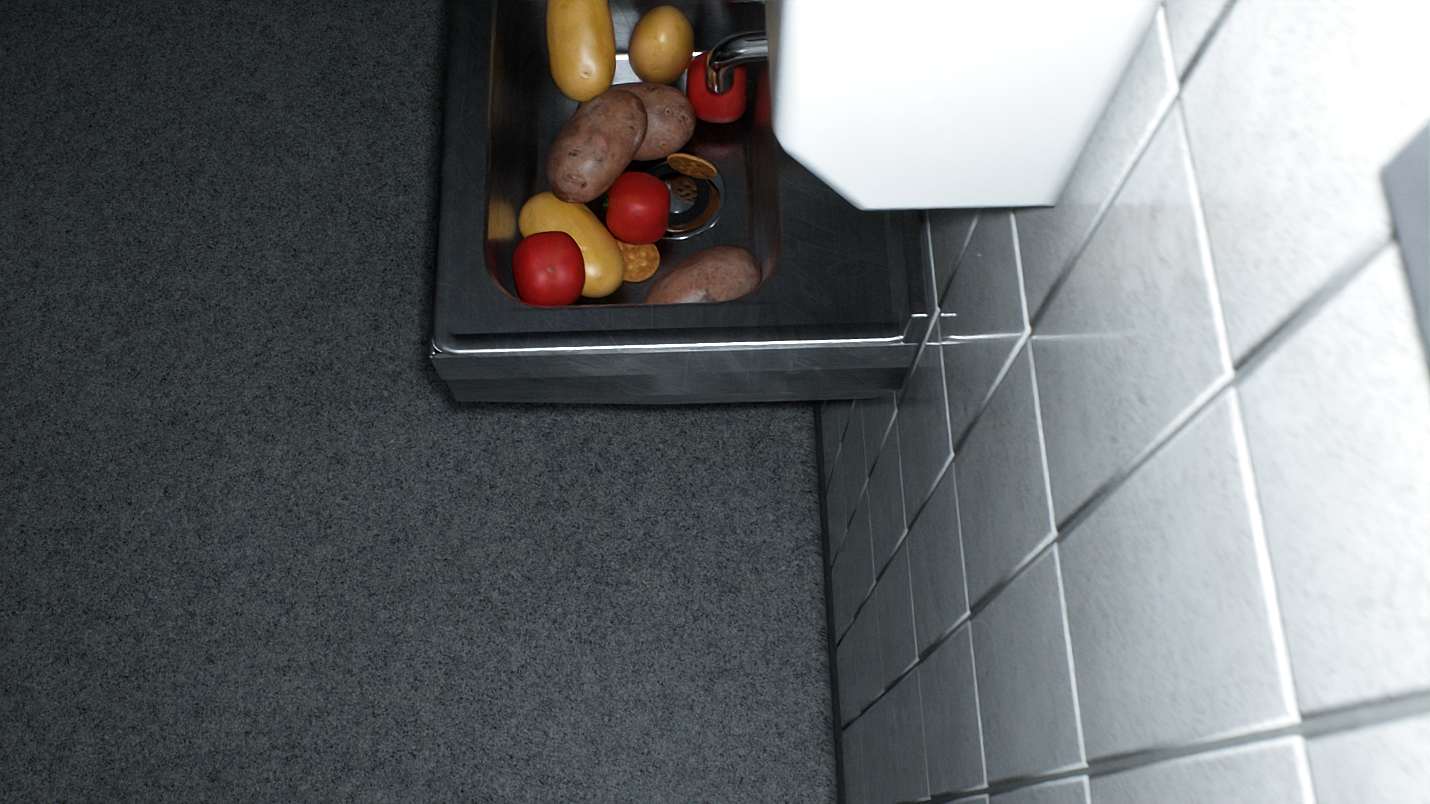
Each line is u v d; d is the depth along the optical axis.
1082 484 0.522
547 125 1.095
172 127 1.962
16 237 1.892
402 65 2.005
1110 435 0.485
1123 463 0.471
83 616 1.687
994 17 0.402
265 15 2.038
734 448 1.776
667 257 1.049
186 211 1.909
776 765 1.622
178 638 1.677
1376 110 0.289
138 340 1.832
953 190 0.509
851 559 1.369
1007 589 0.658
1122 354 0.468
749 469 1.765
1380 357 0.290
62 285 1.863
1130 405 0.461
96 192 1.920
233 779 1.613
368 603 1.695
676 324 0.894
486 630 1.683
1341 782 0.313
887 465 1.080
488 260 0.915
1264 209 0.347
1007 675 0.664
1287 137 0.332
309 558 1.717
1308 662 0.329
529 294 0.943
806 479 1.759
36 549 1.720
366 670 1.663
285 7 2.044
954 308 0.775
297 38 2.022
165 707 1.645
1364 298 0.296
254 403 1.798
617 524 1.736
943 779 0.858
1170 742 0.430
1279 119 0.337
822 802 1.605
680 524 1.736
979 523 0.721
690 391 0.973
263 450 1.772
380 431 1.783
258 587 1.702
